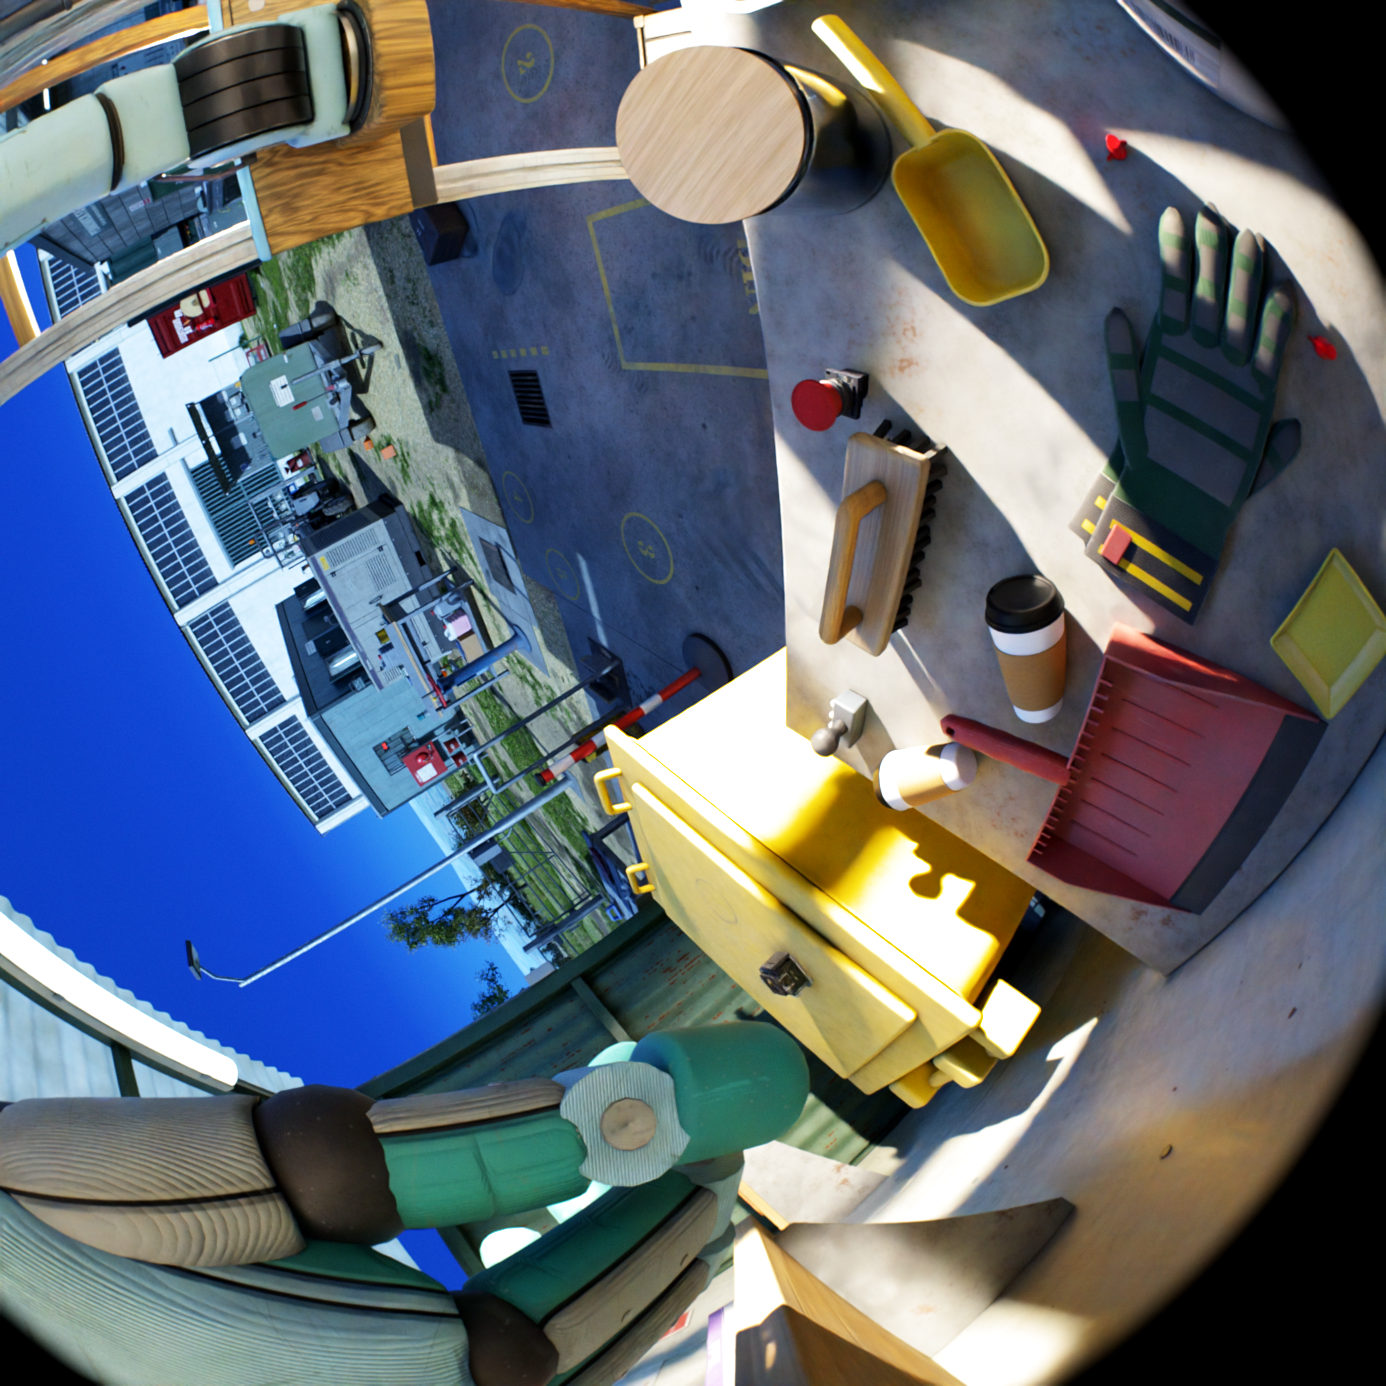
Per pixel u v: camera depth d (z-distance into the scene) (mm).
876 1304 145
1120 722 297
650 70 209
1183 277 118
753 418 1541
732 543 1939
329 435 5081
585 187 1459
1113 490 238
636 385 1892
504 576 4325
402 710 10353
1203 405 148
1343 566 82
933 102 182
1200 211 82
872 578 411
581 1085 51
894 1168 639
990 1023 430
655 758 833
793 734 827
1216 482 160
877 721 567
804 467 485
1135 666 242
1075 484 269
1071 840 374
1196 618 205
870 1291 157
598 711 4106
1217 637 200
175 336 8336
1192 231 99
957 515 371
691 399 1710
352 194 418
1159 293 139
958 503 365
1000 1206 228
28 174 122
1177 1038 182
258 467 12612
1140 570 234
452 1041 1478
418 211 2071
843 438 430
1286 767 150
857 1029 599
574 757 2209
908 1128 829
